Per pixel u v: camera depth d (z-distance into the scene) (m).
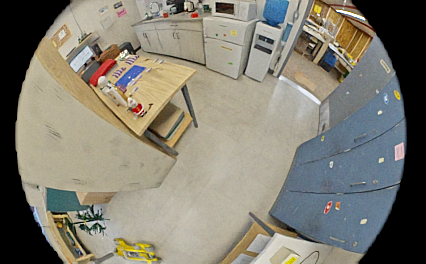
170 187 1.200
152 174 0.924
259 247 0.725
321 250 0.272
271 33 0.902
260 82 1.695
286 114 1.484
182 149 1.351
